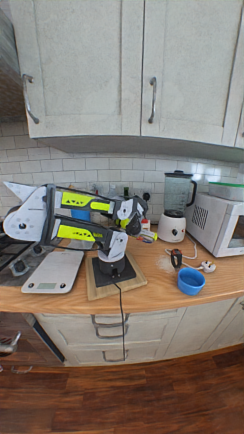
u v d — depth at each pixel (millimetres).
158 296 348
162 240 677
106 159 714
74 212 690
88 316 402
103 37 290
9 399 510
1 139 607
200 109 386
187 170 772
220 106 384
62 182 741
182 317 444
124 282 380
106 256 375
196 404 526
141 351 579
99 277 379
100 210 296
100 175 747
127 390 587
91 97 352
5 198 740
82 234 278
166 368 681
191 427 457
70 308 305
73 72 320
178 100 372
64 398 541
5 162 658
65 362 575
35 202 192
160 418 488
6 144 620
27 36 267
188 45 309
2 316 330
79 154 688
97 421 476
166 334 495
